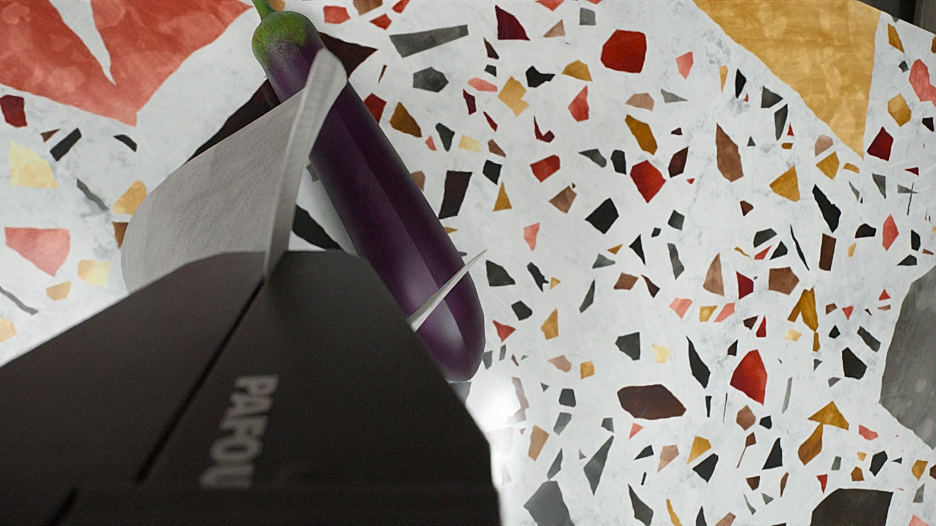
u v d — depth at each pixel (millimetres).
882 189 516
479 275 411
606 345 443
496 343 417
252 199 201
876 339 523
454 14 397
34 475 69
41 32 328
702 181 460
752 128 472
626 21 434
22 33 325
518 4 409
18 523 54
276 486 58
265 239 163
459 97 400
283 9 365
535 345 426
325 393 83
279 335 97
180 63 350
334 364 89
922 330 539
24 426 77
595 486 446
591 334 438
